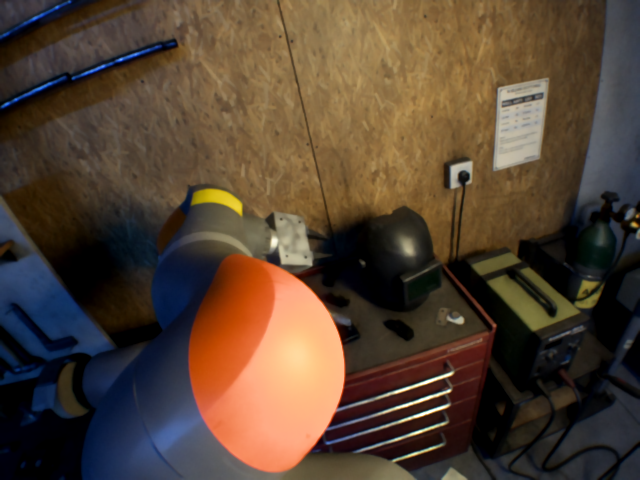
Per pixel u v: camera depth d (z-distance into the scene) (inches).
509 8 32.43
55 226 36.62
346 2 30.09
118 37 28.03
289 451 6.87
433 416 37.91
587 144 43.99
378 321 35.31
